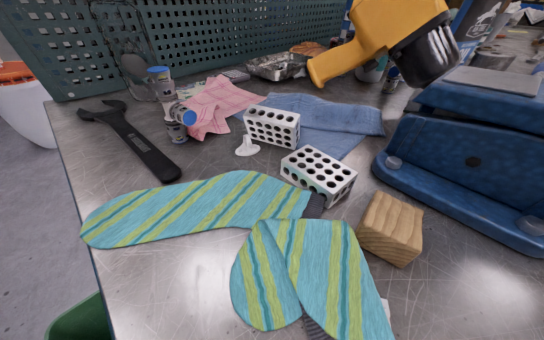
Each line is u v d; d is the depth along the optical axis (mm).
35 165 1633
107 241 191
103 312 661
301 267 171
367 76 522
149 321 148
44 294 963
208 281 168
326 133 340
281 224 194
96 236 195
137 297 159
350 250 173
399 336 144
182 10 478
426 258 185
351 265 166
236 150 297
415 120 230
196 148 307
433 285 169
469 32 500
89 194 237
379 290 165
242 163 282
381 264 180
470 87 195
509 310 158
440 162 231
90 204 227
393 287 167
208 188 243
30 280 1008
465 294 165
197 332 144
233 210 220
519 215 201
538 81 198
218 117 370
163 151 301
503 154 193
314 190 234
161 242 194
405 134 245
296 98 393
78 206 224
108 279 169
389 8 348
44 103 415
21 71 1461
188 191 239
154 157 278
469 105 194
